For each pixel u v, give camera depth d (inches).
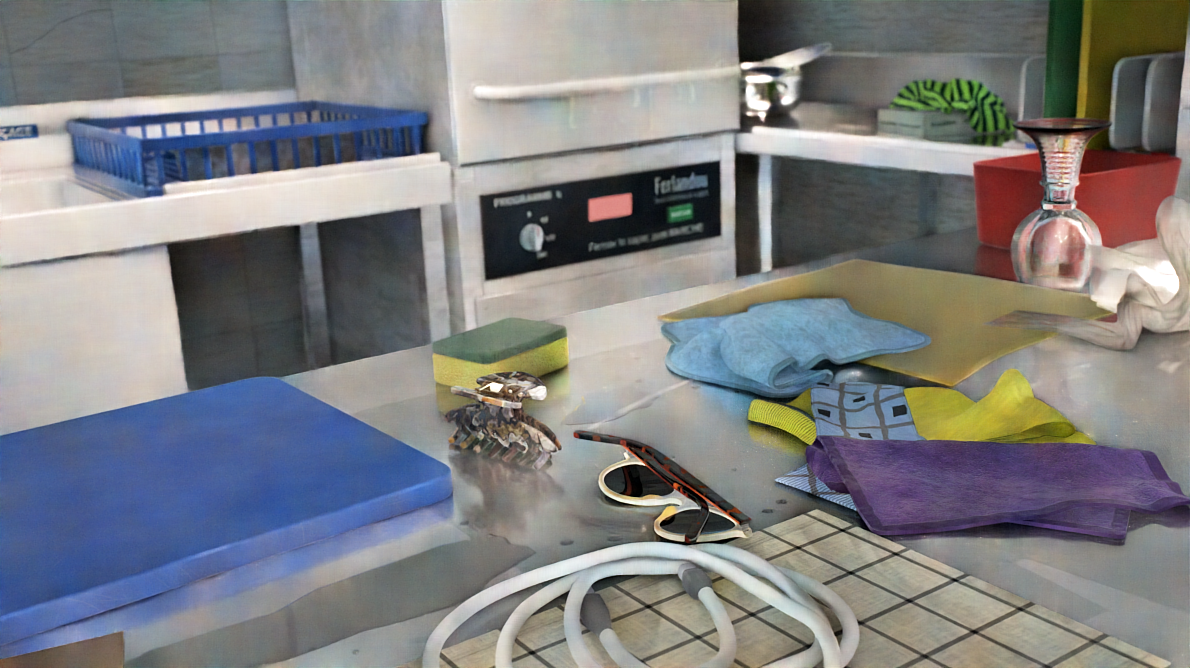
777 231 99.41
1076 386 33.96
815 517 26.19
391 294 97.13
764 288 46.48
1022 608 22.06
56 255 70.91
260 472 28.77
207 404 33.98
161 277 75.42
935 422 31.23
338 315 107.31
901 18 110.95
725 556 23.65
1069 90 78.72
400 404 35.06
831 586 23.15
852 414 31.69
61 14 93.80
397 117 83.74
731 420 32.50
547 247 89.76
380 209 82.14
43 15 93.11
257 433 31.45
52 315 72.21
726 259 100.41
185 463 29.59
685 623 22.03
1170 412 31.66
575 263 91.54
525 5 84.36
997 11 102.58
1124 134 76.68
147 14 97.35
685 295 46.21
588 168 90.92
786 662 19.60
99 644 22.27
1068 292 43.82
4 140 92.65
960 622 21.67
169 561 24.32
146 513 26.72
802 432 30.62
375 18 90.05
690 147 96.21
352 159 85.09
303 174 79.65
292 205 78.52
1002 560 24.02
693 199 96.99
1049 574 23.39
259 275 106.78
